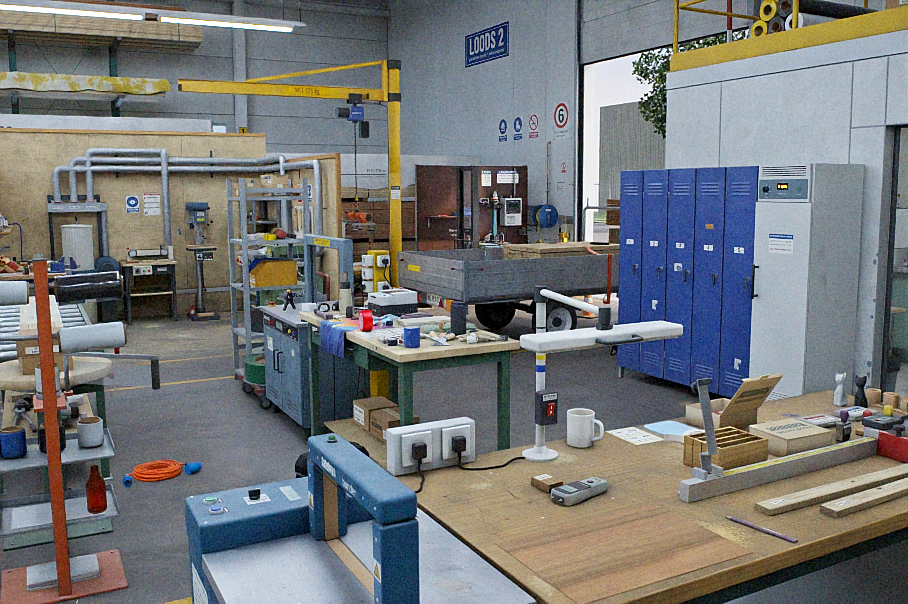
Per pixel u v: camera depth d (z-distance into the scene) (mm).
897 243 7569
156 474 4626
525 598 1459
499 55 14530
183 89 10420
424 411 6066
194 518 1695
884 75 5258
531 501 1920
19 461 3251
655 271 6607
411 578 1399
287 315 5523
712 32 9991
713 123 6606
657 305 6612
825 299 5357
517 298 8524
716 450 1939
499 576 1545
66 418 4590
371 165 13213
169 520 4056
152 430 5607
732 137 6439
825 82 5654
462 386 6837
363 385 5460
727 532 1733
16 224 9860
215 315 10519
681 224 6309
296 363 5303
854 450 2179
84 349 3188
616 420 5790
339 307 4894
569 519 1813
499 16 14454
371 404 4976
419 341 3830
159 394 6615
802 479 2046
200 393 6644
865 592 2133
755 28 6509
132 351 8429
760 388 2424
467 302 7934
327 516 1707
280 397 5708
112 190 10337
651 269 6648
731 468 2069
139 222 10533
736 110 6383
